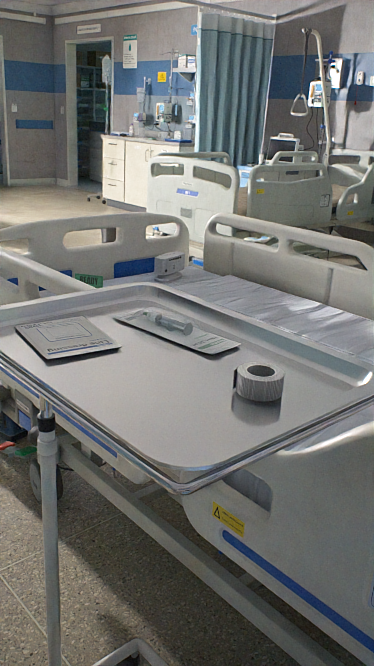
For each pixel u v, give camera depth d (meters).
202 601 1.624
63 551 1.780
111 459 1.270
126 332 0.826
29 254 1.942
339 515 0.824
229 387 0.679
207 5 5.471
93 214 7.302
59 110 9.412
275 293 2.007
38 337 0.776
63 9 8.768
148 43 7.555
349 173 5.467
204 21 5.562
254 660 1.457
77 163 9.599
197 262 4.065
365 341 1.620
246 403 0.644
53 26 9.087
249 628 1.547
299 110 6.049
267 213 3.932
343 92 5.641
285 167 3.914
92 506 1.986
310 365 0.748
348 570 0.831
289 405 0.645
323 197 4.282
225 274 2.283
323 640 1.523
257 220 2.123
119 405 0.625
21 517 1.916
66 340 0.770
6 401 2.014
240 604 1.359
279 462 0.894
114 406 0.622
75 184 9.685
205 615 1.580
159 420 0.599
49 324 0.829
